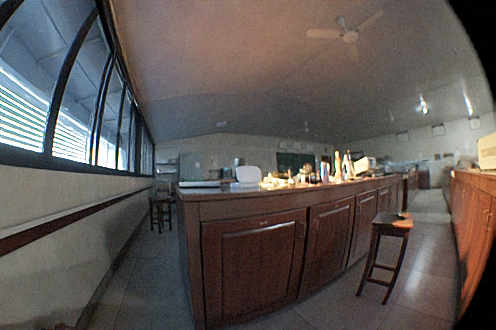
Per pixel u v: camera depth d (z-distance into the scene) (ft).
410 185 6.407
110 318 2.081
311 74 8.363
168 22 3.813
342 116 14.430
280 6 3.434
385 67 4.986
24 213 1.124
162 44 4.836
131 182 7.571
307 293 2.640
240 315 2.217
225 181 5.769
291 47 5.946
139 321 2.240
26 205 1.189
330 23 3.825
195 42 5.170
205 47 5.599
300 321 2.074
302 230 2.601
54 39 2.492
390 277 2.004
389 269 1.925
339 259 2.961
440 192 5.697
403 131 13.863
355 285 2.509
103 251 3.657
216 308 2.098
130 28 3.538
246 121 18.667
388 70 5.072
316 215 2.716
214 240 2.169
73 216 2.422
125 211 6.537
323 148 29.221
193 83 8.498
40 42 2.175
